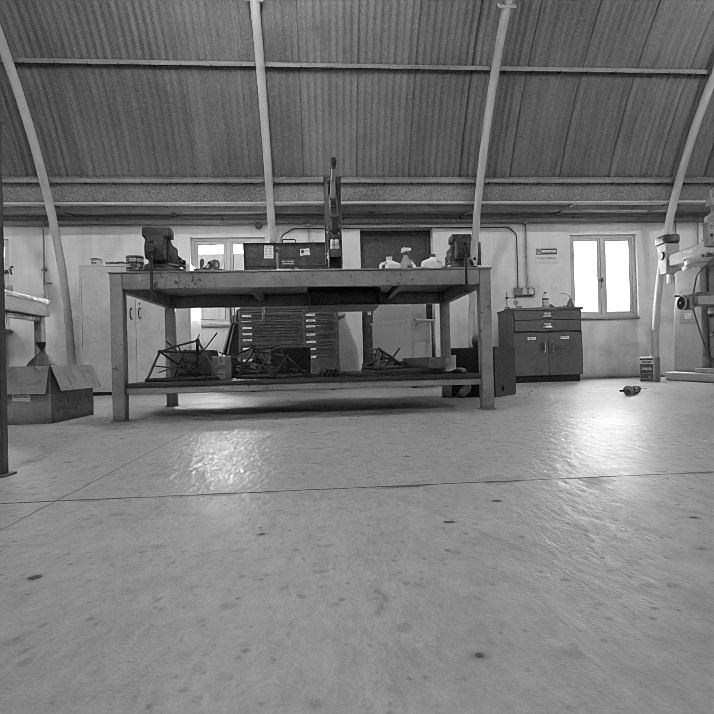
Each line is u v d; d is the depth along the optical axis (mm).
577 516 1017
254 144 5913
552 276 6942
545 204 6462
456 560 811
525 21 5415
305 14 5218
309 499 1194
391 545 884
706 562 779
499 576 748
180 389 3040
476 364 4178
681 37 5608
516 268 6906
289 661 549
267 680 517
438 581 737
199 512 1112
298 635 601
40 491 1341
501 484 1288
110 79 5465
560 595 684
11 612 676
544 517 1016
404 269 3124
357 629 611
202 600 696
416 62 5573
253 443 2054
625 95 5948
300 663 545
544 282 6933
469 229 6862
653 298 7046
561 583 720
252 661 551
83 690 509
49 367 2999
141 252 6542
